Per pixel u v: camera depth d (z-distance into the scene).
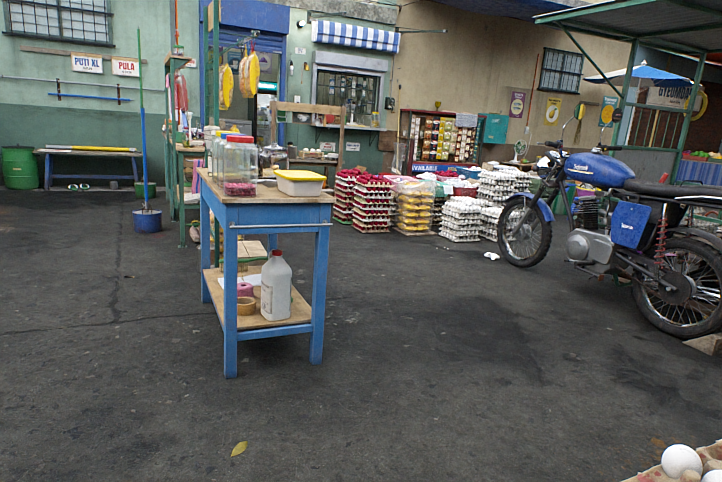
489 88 7.669
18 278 2.733
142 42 5.508
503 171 5.238
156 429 1.571
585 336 2.558
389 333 2.408
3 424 1.537
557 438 1.688
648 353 2.415
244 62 2.666
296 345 2.209
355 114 7.156
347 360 2.110
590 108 8.702
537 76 8.005
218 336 2.236
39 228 3.758
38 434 1.505
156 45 5.574
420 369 2.083
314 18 6.058
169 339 2.171
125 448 1.475
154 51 5.582
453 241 4.384
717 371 2.282
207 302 2.600
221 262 2.499
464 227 4.350
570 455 1.605
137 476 1.369
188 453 1.475
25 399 1.670
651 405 1.945
